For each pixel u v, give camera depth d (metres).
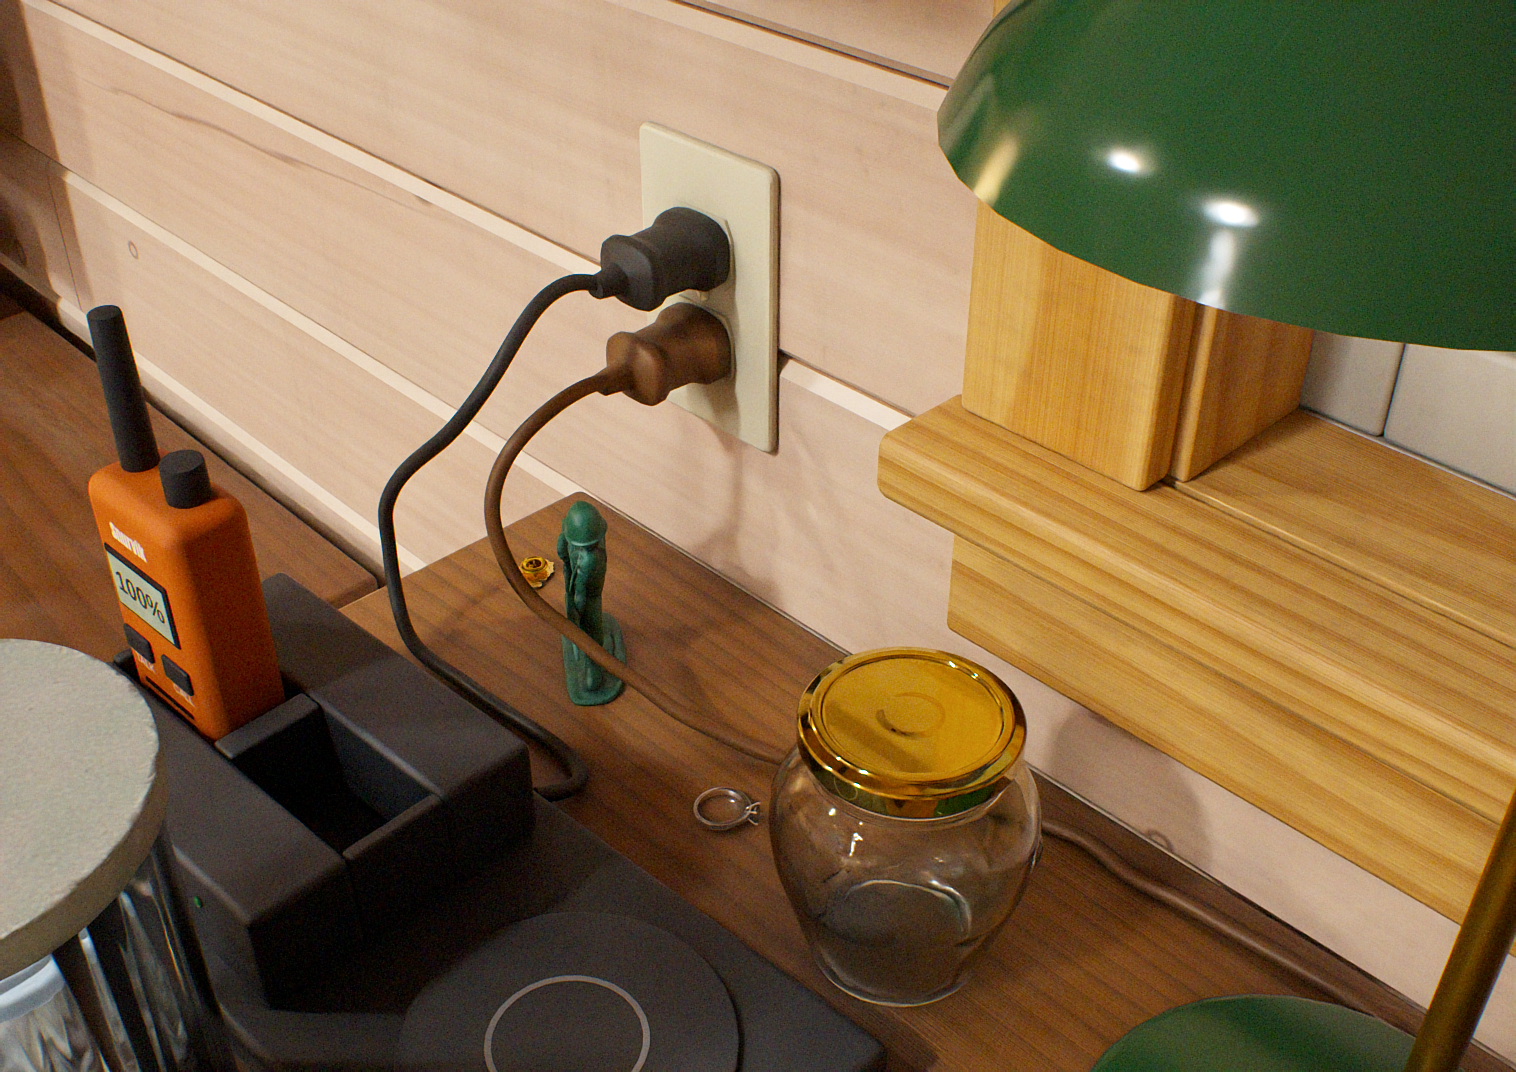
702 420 0.667
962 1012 0.510
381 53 0.732
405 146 0.750
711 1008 0.485
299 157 0.830
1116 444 0.490
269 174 0.863
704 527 0.698
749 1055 0.473
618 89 0.619
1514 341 0.191
